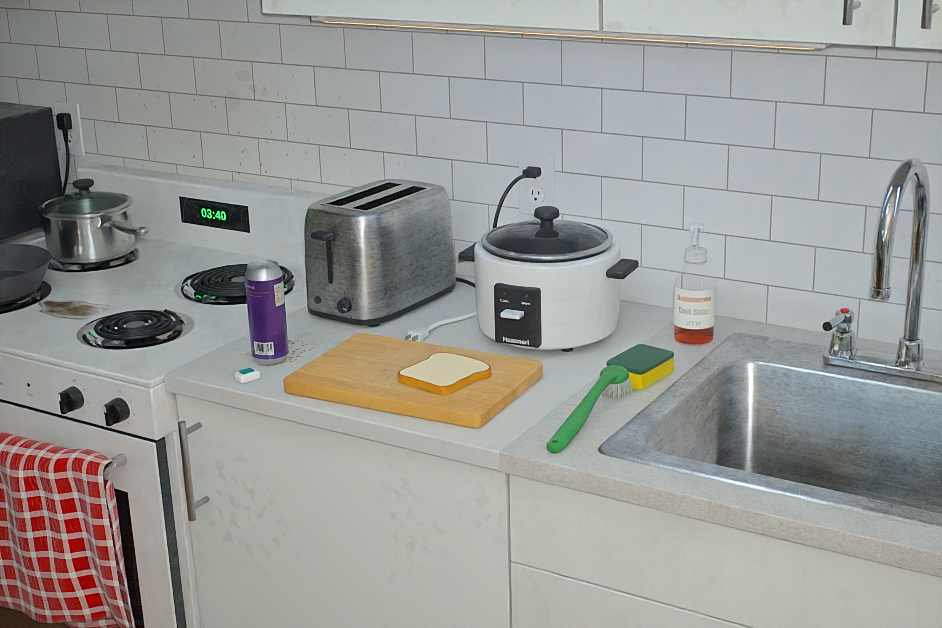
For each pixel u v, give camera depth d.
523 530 1.880
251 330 2.141
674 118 2.245
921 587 1.596
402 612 2.048
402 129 2.535
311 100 2.625
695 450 2.031
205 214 2.766
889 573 1.612
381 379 2.029
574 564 1.852
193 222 2.791
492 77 2.401
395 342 2.173
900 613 1.620
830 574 1.653
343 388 2.001
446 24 2.090
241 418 2.104
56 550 2.235
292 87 2.639
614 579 1.824
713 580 1.743
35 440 2.236
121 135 2.919
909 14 1.683
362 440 1.986
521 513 1.873
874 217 2.121
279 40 2.622
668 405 1.957
